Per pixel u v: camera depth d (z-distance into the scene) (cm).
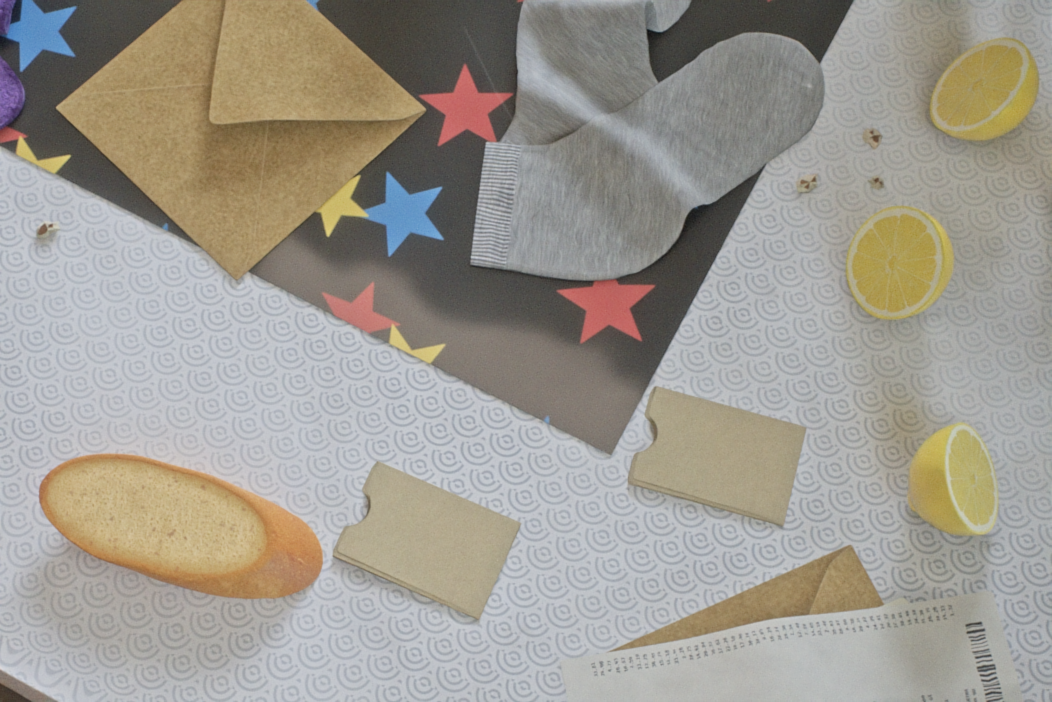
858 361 107.0
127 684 101.4
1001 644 101.9
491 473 105.0
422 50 112.9
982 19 113.5
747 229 109.4
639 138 109.2
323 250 109.0
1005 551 103.6
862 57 112.8
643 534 103.9
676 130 110.9
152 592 103.0
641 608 102.6
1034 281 108.4
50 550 103.7
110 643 102.1
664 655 101.6
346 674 101.6
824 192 110.1
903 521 104.1
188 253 109.1
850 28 113.4
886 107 111.8
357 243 109.1
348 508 104.4
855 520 104.1
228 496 102.4
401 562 103.2
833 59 112.7
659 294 108.1
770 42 112.7
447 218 109.6
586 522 104.1
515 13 113.6
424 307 107.9
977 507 101.3
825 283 108.4
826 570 102.7
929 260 103.9
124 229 109.5
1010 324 107.6
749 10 113.7
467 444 105.5
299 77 111.5
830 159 110.8
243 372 106.8
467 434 105.7
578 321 107.6
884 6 113.8
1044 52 112.8
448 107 111.8
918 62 112.6
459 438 105.6
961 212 109.7
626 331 107.4
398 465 105.1
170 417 106.0
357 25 113.4
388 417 106.0
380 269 108.6
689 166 110.3
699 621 102.3
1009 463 105.1
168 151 110.7
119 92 111.9
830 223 109.5
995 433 105.6
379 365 106.9
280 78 111.2
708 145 110.7
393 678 101.5
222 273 108.7
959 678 101.3
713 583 103.1
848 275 107.4
